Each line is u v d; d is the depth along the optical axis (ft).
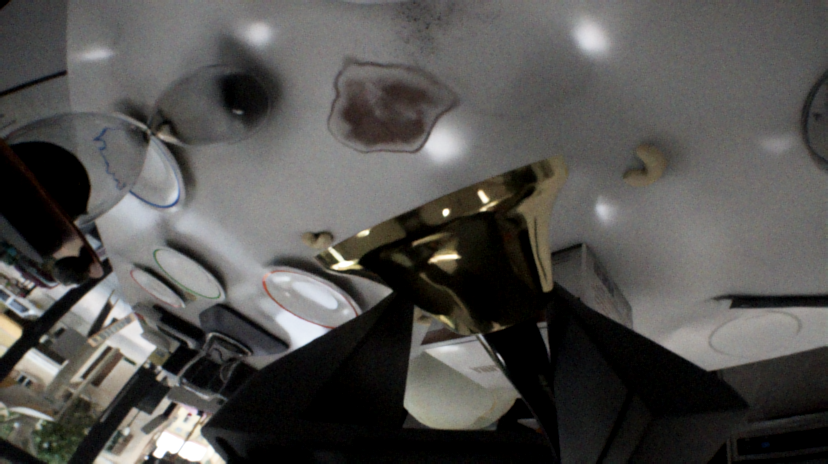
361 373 0.248
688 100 0.341
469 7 0.309
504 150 0.499
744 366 3.657
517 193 0.207
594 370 0.236
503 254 0.255
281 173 0.648
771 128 0.324
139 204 0.878
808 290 0.524
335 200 0.686
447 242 0.223
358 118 0.499
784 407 2.902
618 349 0.224
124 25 0.344
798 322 0.605
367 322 0.290
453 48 0.368
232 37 0.381
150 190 0.754
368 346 0.263
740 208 0.449
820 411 2.472
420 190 0.613
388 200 0.654
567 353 0.305
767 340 0.690
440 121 0.479
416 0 0.310
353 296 1.017
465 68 0.392
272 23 0.357
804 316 0.584
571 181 0.515
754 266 0.532
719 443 0.166
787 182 0.378
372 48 0.385
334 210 0.714
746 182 0.408
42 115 3.702
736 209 0.453
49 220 0.225
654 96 0.354
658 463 0.177
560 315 0.326
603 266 0.658
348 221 0.735
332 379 0.208
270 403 0.181
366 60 0.405
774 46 0.231
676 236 0.541
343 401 0.216
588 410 0.246
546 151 0.481
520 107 0.428
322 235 0.763
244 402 0.181
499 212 0.212
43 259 0.253
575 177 0.507
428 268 0.250
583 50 0.329
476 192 0.197
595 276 0.589
